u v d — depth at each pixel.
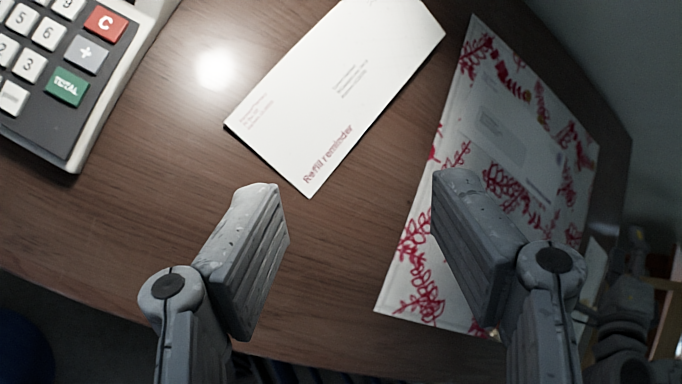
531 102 0.467
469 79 0.410
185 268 0.072
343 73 0.321
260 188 0.100
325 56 0.312
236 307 0.074
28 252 0.222
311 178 0.323
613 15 0.418
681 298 0.691
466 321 0.421
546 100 0.485
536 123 0.468
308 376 1.138
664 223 1.018
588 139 0.548
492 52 0.429
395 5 0.334
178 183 0.277
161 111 0.269
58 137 0.207
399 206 0.370
